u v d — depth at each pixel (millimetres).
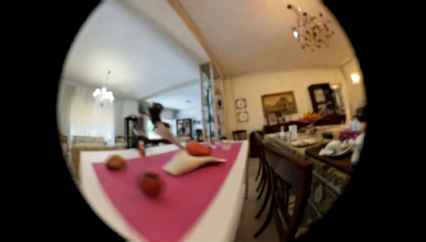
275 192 379
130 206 99
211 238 64
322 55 1835
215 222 99
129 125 4570
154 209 116
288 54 2323
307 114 850
